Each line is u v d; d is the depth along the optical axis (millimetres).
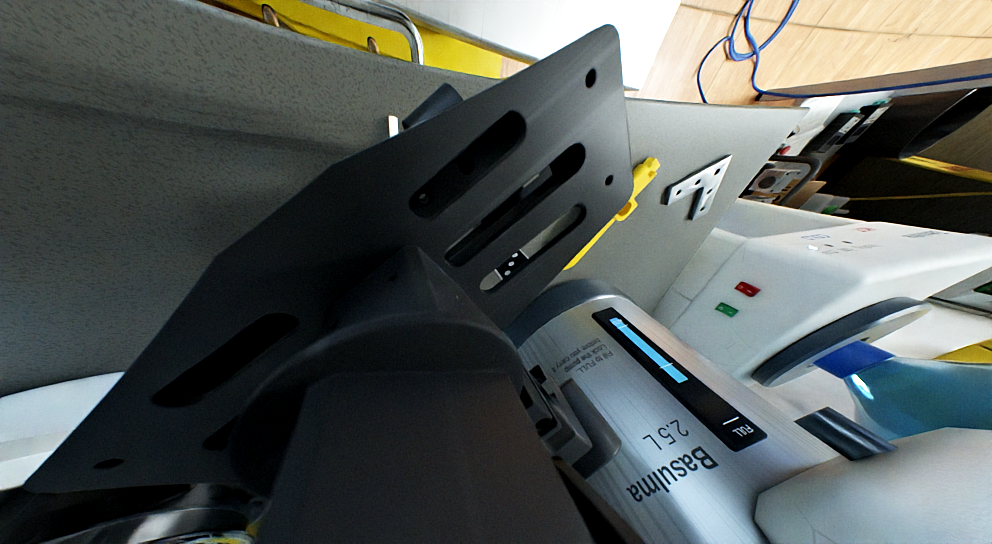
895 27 1348
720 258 386
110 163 115
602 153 64
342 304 54
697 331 428
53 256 127
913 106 1341
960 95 1277
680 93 1118
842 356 393
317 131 127
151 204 125
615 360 193
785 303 337
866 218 1770
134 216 126
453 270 66
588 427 84
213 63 107
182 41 103
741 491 134
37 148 110
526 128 54
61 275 132
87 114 107
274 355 60
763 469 139
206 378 72
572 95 54
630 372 184
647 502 145
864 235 392
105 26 99
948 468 96
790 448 148
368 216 51
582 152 63
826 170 1880
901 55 1470
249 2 490
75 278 134
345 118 127
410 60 579
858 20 1248
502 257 69
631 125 188
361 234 53
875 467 100
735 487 135
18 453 116
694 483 140
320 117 124
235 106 115
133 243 131
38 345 146
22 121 106
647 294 356
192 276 146
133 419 57
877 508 89
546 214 67
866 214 1769
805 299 323
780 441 150
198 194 127
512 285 77
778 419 164
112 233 127
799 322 333
